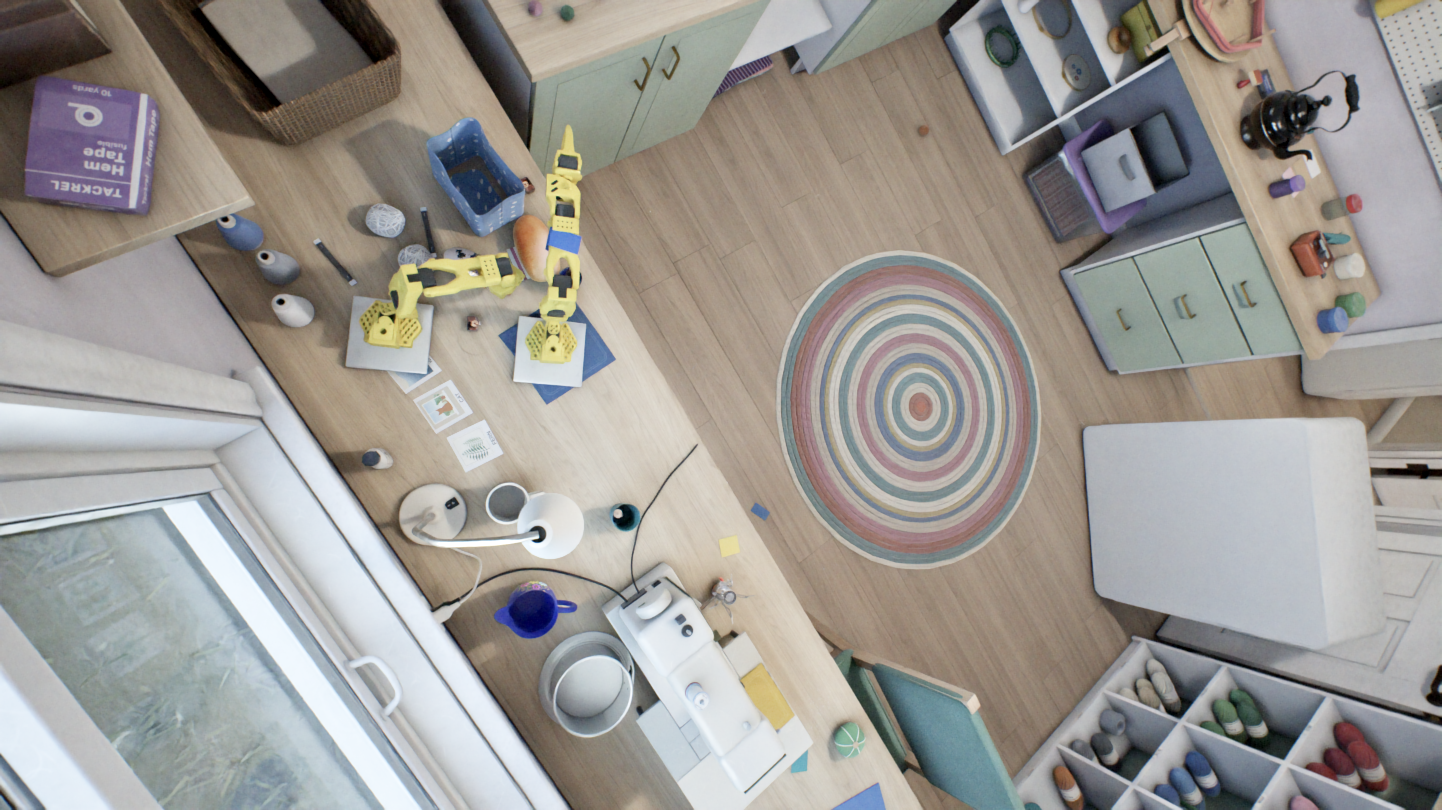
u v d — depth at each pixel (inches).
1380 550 105.77
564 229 43.31
